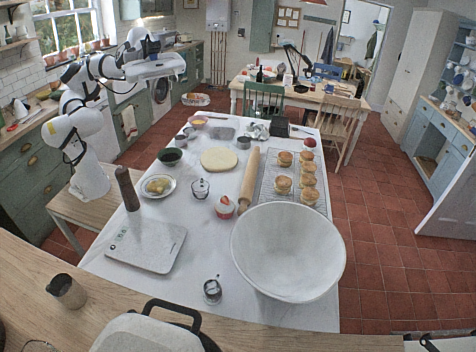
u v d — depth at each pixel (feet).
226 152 3.360
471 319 3.852
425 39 8.014
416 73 8.917
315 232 2.058
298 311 1.739
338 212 6.751
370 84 13.344
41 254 1.837
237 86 7.507
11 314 1.310
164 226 2.265
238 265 1.617
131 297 1.703
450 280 4.809
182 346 0.613
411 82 9.371
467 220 5.407
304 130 4.256
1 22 3.591
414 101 9.234
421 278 4.937
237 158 3.280
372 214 6.748
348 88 8.428
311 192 2.618
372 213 6.782
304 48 12.817
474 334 1.520
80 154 2.614
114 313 1.567
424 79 8.495
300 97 7.335
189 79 12.852
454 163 6.348
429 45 7.742
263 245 2.137
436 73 8.161
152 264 1.919
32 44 4.739
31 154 4.171
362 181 8.035
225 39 13.070
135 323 0.651
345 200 7.190
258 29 12.221
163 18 11.414
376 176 8.351
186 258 2.071
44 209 4.765
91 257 1.931
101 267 1.870
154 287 1.807
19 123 3.948
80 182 2.873
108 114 6.738
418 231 6.006
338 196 7.315
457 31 6.597
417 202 7.305
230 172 3.118
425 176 8.088
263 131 3.849
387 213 6.813
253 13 11.658
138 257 1.954
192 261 2.053
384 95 13.419
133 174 3.547
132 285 1.789
